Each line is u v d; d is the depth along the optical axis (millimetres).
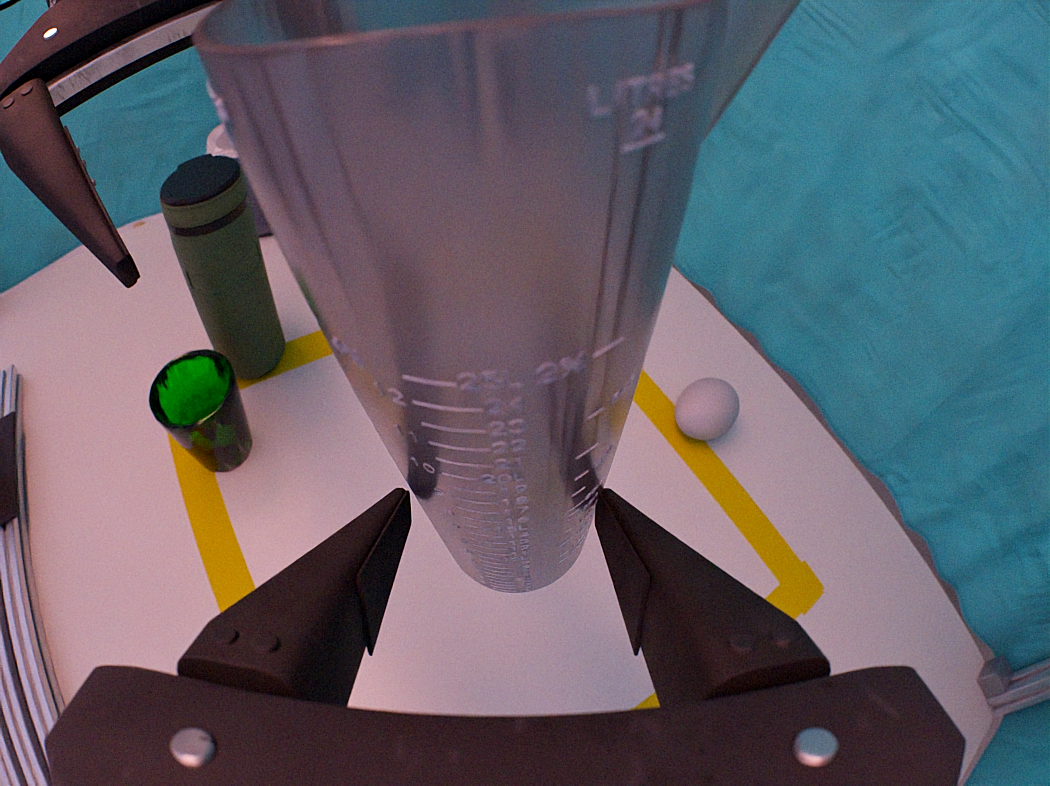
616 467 509
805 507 509
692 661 72
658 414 553
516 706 368
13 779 187
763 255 573
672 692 77
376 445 486
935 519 475
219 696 51
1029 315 309
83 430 434
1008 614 376
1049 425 312
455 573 427
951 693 382
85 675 300
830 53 384
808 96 434
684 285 687
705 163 599
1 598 297
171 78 501
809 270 535
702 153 598
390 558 123
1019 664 362
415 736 50
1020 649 366
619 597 118
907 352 452
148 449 440
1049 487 322
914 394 459
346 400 509
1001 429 373
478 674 380
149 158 569
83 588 345
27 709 248
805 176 477
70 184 92
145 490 415
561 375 71
